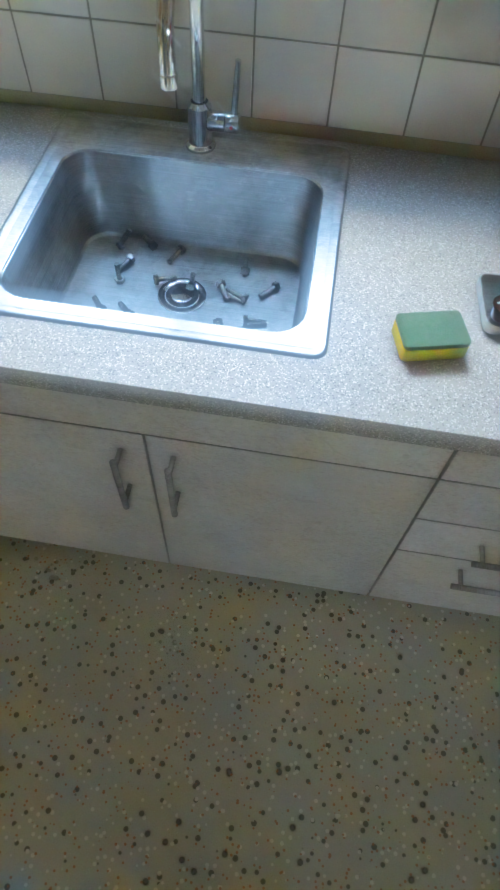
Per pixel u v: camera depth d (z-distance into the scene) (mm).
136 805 1356
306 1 960
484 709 1484
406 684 1509
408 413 818
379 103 1074
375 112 1089
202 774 1393
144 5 1000
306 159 1101
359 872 1304
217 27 1012
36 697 1467
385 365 860
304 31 997
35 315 883
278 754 1419
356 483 1032
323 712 1470
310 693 1492
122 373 838
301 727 1451
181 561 1471
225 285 1170
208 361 854
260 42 1021
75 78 1121
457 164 1113
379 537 1192
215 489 1130
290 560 1359
